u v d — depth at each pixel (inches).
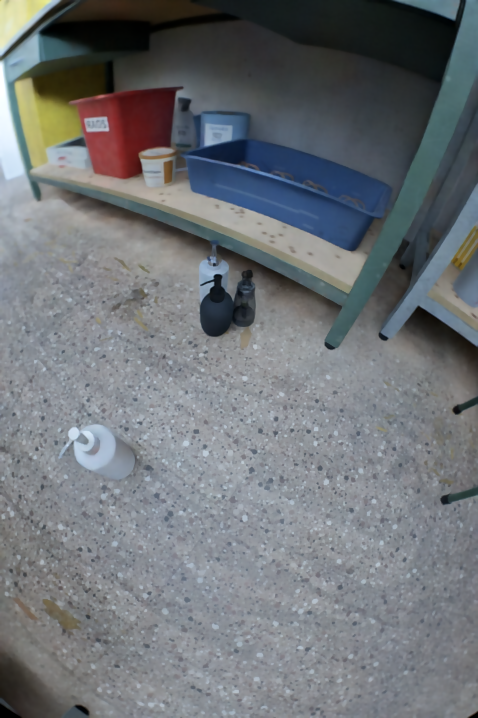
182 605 12.41
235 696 8.02
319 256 21.56
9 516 13.19
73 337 23.42
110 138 23.76
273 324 26.94
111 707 5.56
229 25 21.18
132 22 17.82
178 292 28.15
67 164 34.18
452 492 18.09
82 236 33.49
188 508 16.59
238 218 23.86
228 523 16.30
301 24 11.01
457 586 12.66
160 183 27.02
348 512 17.25
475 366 27.37
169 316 26.12
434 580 13.41
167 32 24.40
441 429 21.85
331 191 29.94
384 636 10.91
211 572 14.12
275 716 6.71
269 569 14.57
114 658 8.78
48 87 26.86
